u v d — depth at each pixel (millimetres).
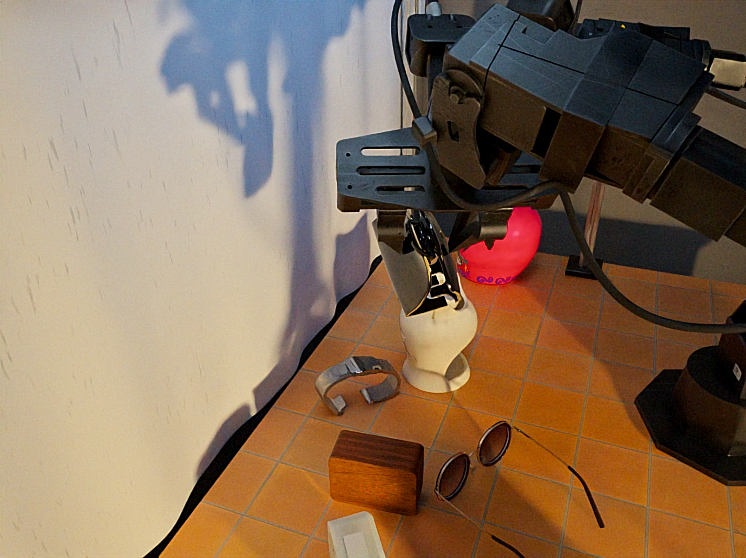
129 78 559
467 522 734
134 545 687
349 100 977
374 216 1197
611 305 1097
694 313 1074
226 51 669
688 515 738
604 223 1556
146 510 685
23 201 477
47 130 480
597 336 1025
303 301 973
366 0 986
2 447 498
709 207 289
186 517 917
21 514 524
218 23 648
